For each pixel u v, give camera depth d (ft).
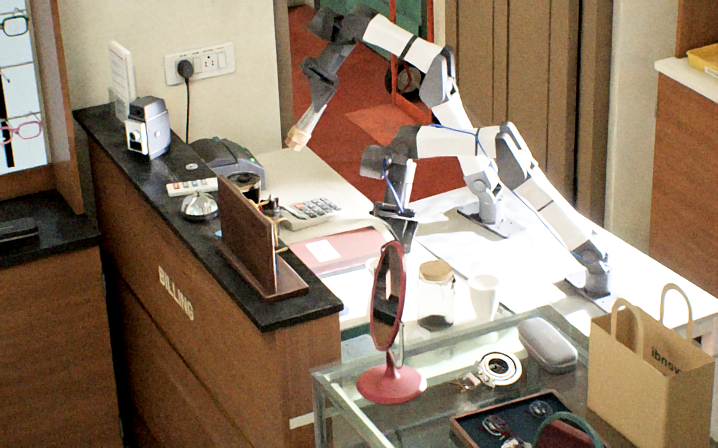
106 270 14.368
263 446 11.438
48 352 13.568
